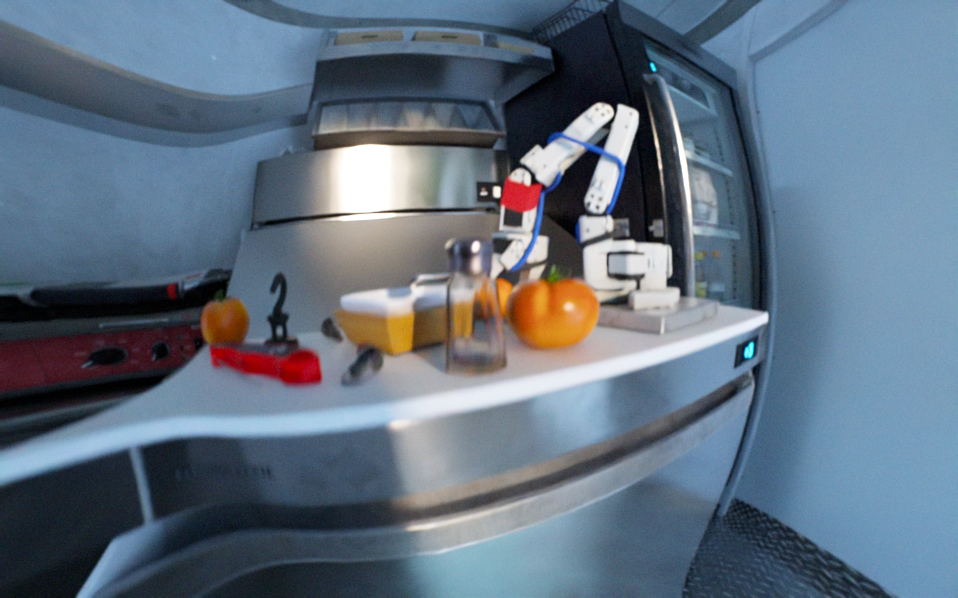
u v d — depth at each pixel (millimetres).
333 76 775
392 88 968
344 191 759
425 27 1011
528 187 427
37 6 665
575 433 289
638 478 353
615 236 418
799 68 794
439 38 742
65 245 686
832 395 794
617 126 394
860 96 718
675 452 376
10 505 144
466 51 743
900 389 702
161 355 475
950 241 645
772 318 985
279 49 813
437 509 301
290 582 211
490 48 765
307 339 418
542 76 892
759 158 902
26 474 144
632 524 368
